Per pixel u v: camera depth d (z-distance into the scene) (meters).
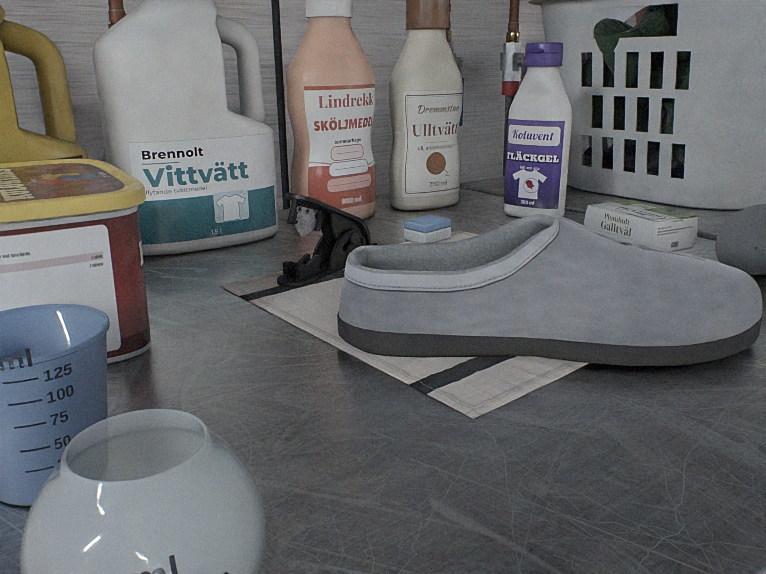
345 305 0.432
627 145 1.026
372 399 0.376
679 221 0.644
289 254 0.652
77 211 0.377
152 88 0.600
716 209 0.824
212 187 0.650
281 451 0.327
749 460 0.318
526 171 0.767
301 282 0.554
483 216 0.800
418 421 0.353
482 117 1.387
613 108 0.865
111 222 0.396
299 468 0.313
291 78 0.710
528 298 0.408
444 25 0.780
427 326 0.415
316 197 0.738
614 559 0.256
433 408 0.366
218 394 0.383
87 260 0.394
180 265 0.620
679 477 0.305
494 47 1.359
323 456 0.323
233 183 0.661
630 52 0.829
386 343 0.420
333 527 0.274
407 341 0.418
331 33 0.704
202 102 0.624
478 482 0.302
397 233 0.726
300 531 0.272
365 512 0.283
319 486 0.300
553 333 0.410
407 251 0.465
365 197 0.774
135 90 0.596
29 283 0.381
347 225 0.603
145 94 0.599
